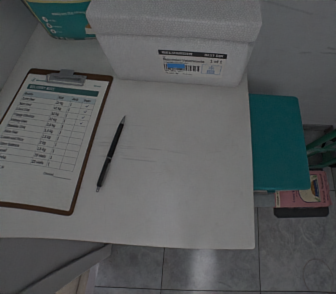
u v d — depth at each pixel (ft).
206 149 1.214
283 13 1.791
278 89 2.998
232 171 1.167
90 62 1.434
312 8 1.714
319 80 2.728
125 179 1.117
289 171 2.104
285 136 2.268
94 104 1.284
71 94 1.305
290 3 1.688
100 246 2.957
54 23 1.364
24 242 1.567
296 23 1.883
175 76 1.303
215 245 1.000
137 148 1.194
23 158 1.114
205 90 1.379
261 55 2.341
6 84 1.327
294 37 2.050
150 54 1.118
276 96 2.478
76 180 1.084
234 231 1.032
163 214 1.052
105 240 0.980
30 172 1.084
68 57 1.446
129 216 1.037
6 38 1.330
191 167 1.166
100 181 1.073
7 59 1.347
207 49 1.063
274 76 2.706
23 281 1.595
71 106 1.269
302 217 3.643
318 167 3.994
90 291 3.027
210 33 0.960
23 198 1.026
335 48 2.145
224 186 1.130
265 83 2.870
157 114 1.291
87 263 2.496
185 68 1.220
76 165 1.118
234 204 1.091
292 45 2.159
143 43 1.040
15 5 1.381
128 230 1.008
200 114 1.305
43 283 1.754
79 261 2.308
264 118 2.348
